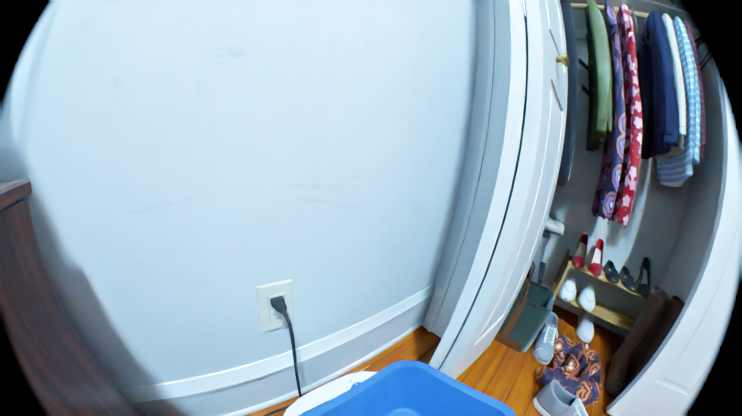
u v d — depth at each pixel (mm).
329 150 349
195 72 184
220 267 281
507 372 553
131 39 107
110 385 105
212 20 167
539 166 317
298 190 335
